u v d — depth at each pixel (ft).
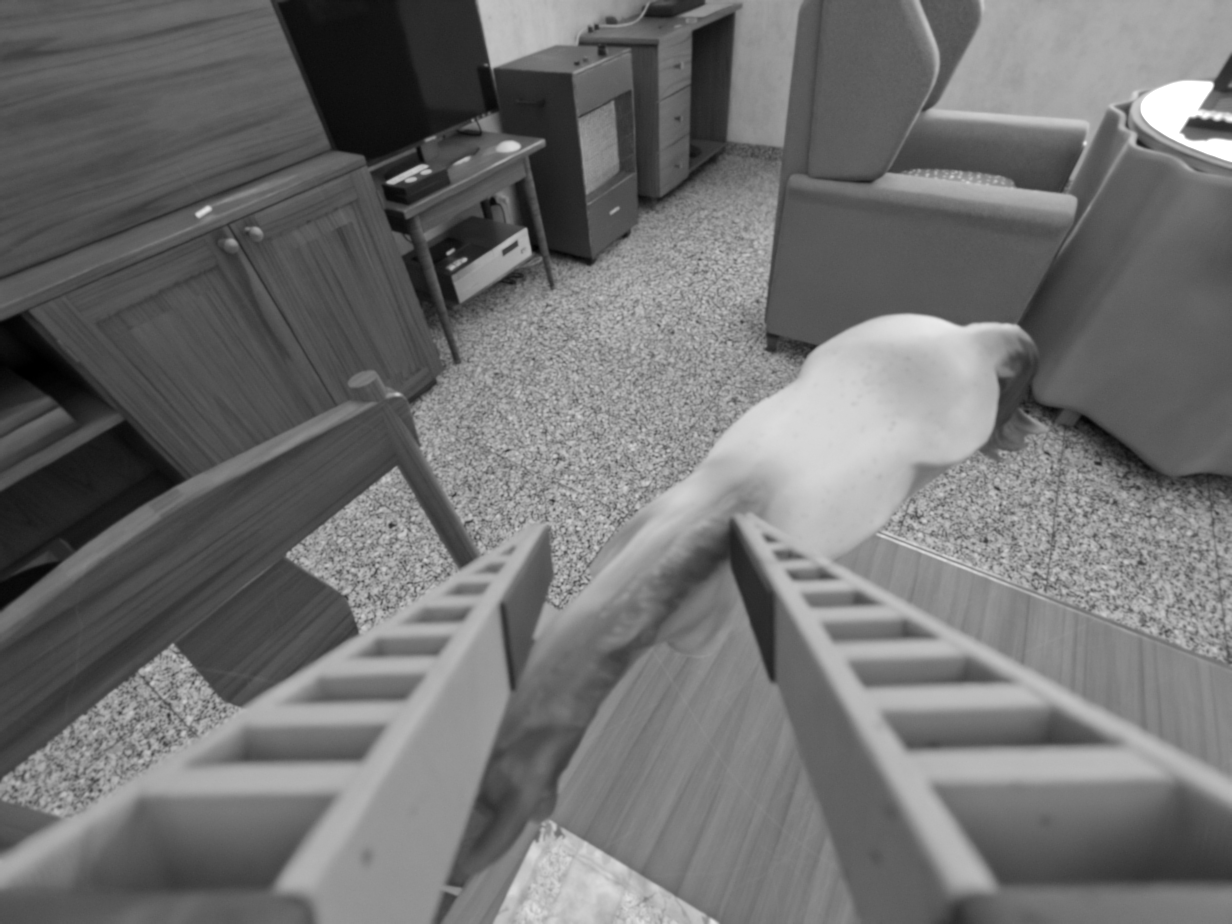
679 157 9.277
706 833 1.211
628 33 8.014
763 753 1.313
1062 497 4.744
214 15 3.821
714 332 6.863
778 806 1.236
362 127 5.306
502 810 0.295
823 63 4.298
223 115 4.064
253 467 1.295
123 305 3.628
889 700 0.171
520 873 1.175
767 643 0.270
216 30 3.859
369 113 5.316
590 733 1.373
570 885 1.154
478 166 5.992
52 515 4.853
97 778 3.727
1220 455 4.227
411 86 5.580
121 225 3.795
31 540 4.789
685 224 9.100
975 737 0.168
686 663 1.478
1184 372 4.113
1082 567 4.273
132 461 5.229
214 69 3.925
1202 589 4.078
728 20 9.380
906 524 4.669
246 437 4.641
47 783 3.728
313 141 4.653
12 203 3.333
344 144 5.219
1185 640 3.830
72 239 3.612
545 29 7.690
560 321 7.306
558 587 4.493
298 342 4.749
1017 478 4.923
